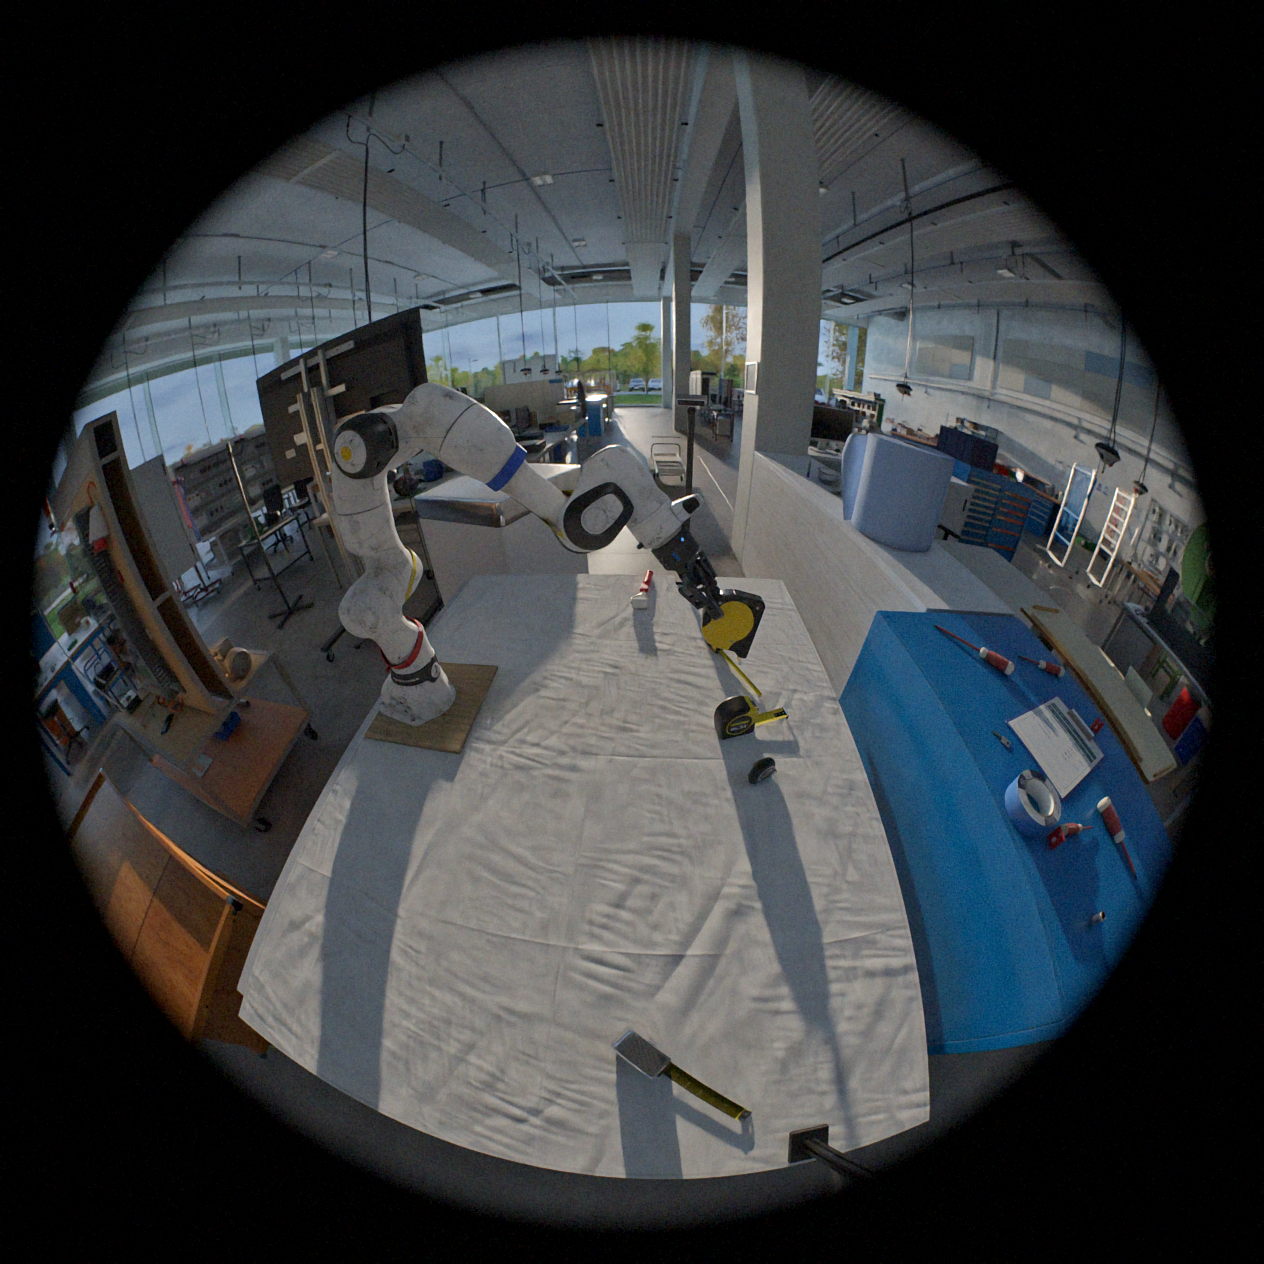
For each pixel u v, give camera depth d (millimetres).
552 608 1259
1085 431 4183
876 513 1191
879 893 498
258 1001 267
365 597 617
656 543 611
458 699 918
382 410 464
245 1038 337
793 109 764
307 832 594
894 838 688
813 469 2154
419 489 2933
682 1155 191
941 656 712
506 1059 322
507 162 3455
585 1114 256
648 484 579
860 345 21473
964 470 2625
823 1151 132
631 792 724
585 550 596
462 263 8647
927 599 909
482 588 1386
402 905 511
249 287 4090
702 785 730
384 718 859
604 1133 229
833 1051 295
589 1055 338
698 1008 395
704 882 569
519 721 877
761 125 939
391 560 684
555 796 718
